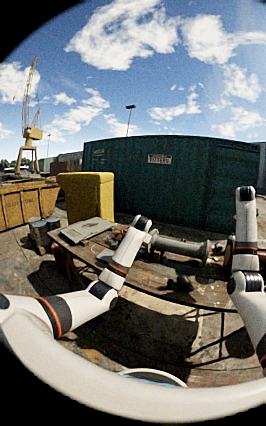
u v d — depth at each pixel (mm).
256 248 319
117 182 3974
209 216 3272
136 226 484
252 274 275
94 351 457
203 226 3449
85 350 429
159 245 853
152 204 3736
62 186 1347
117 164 3854
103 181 1558
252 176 2792
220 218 3200
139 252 908
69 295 193
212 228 3323
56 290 914
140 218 495
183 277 628
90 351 441
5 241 1070
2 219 1203
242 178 2887
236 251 341
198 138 3056
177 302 548
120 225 1352
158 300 1213
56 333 88
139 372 306
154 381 250
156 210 3745
